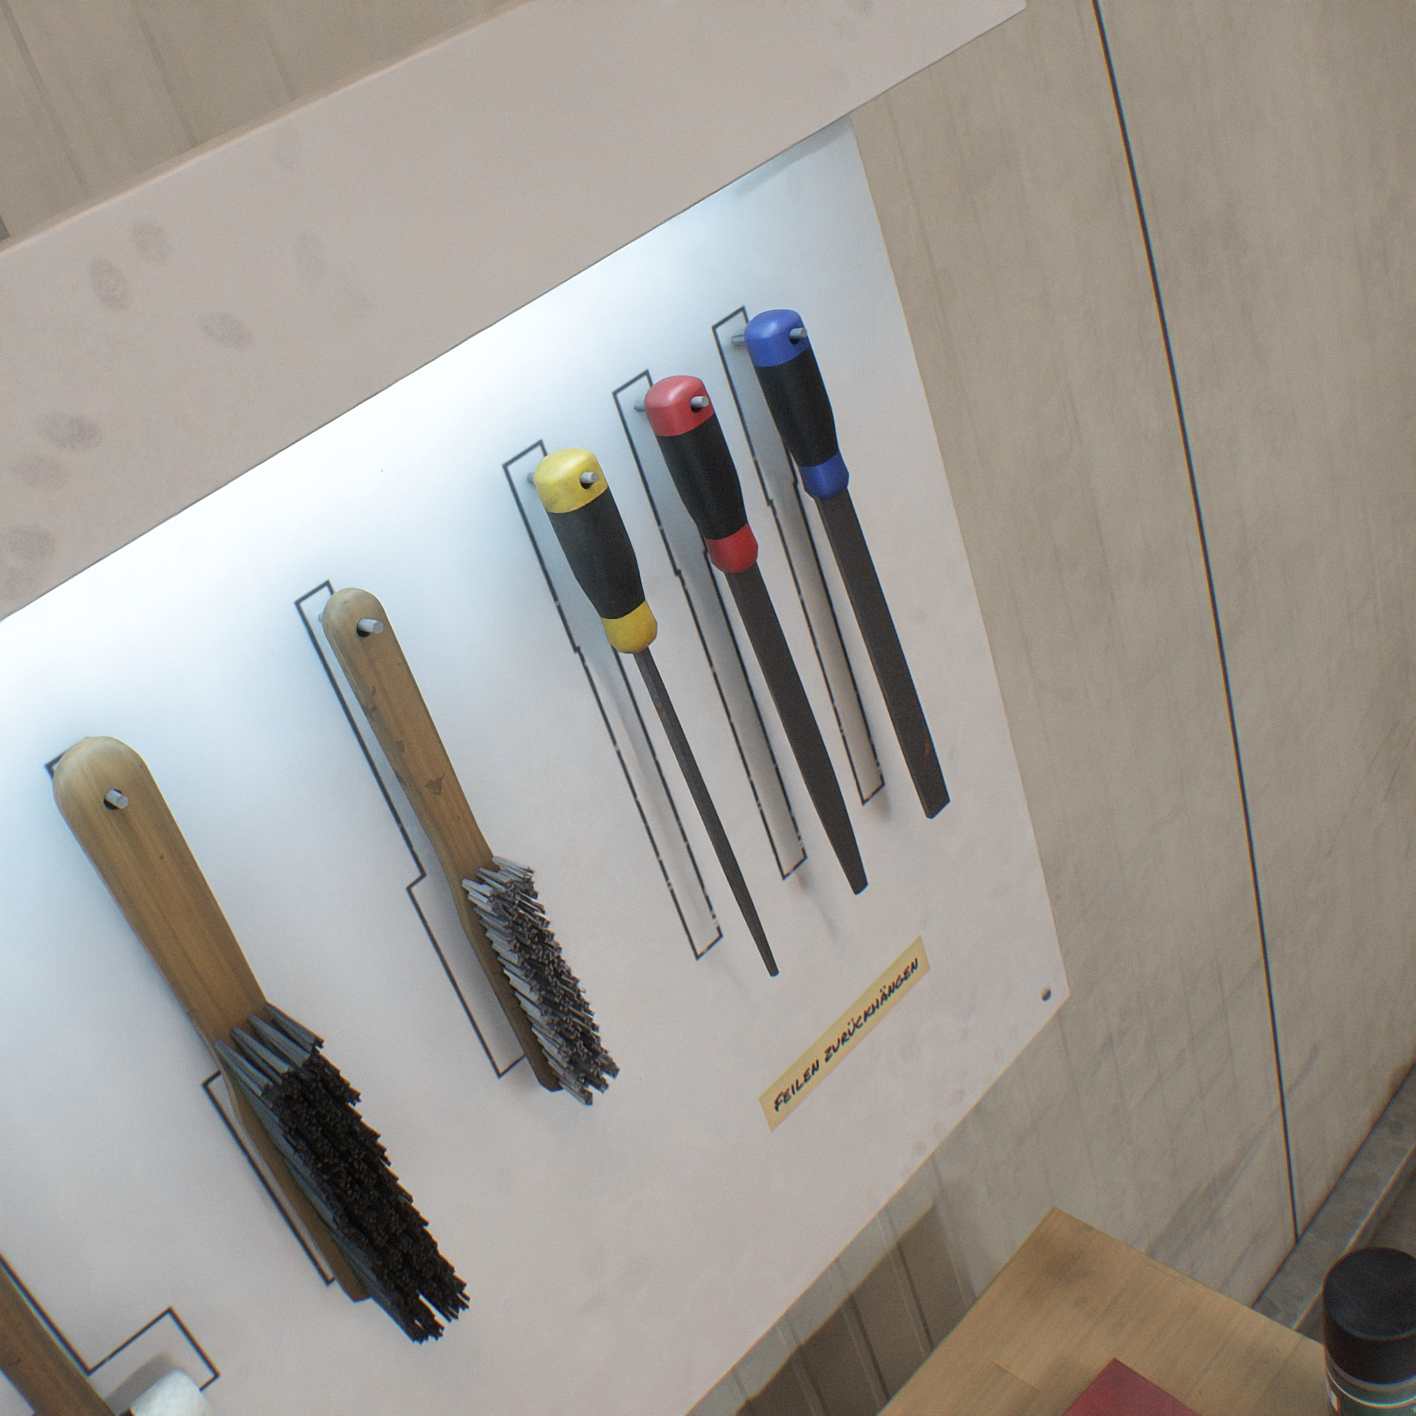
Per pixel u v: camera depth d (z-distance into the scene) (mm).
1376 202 1528
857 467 829
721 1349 852
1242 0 1329
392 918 681
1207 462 1364
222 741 622
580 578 682
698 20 566
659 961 782
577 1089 668
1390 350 1581
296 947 653
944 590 886
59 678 578
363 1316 695
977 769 925
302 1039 569
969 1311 1029
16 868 575
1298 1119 1686
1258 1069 1595
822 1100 876
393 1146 695
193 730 614
